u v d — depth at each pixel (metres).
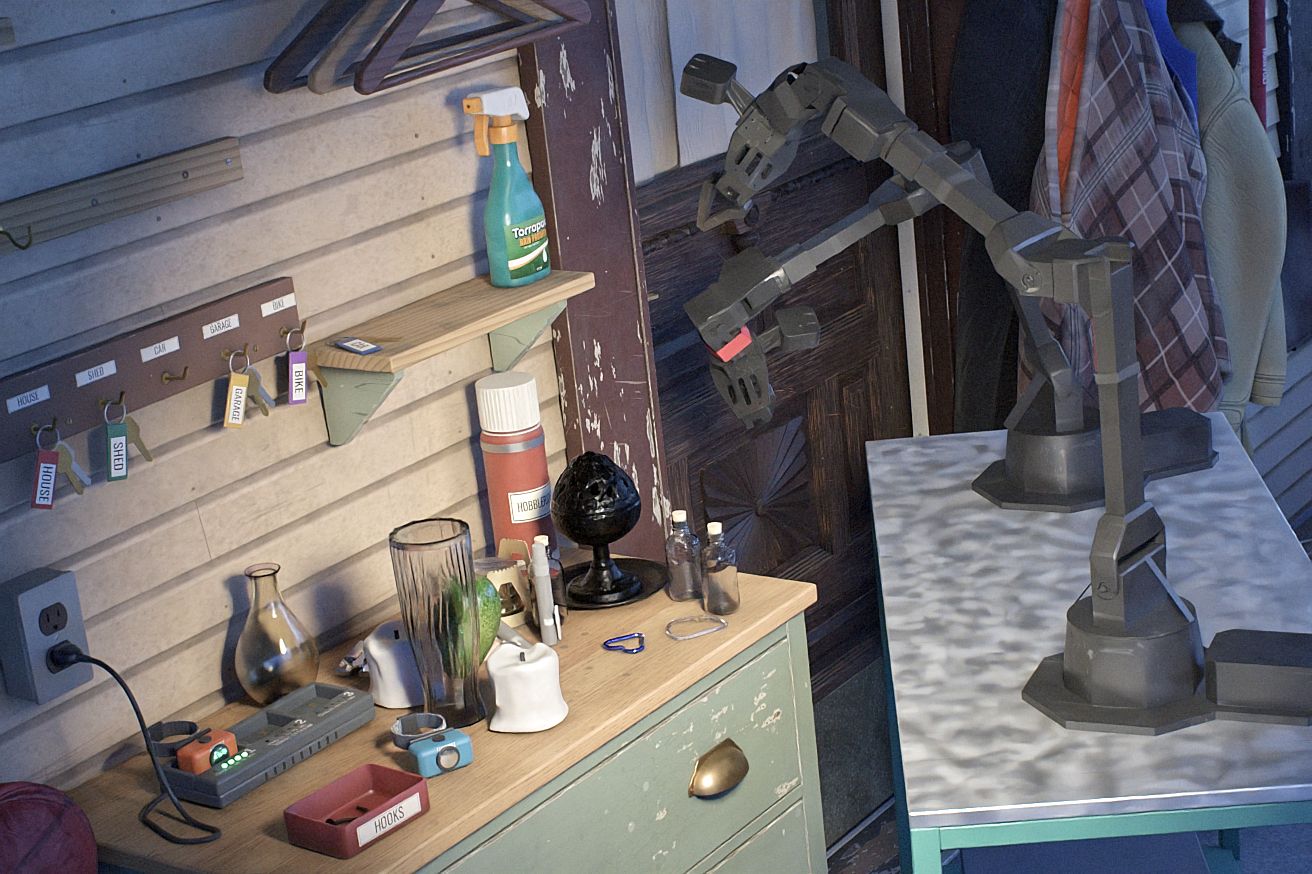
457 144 2.796
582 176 2.934
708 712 2.590
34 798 2.179
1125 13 3.782
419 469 2.799
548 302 2.731
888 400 3.943
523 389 2.775
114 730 2.447
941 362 3.938
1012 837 2.193
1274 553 2.696
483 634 2.505
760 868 2.708
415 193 2.738
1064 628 2.555
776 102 2.402
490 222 2.738
